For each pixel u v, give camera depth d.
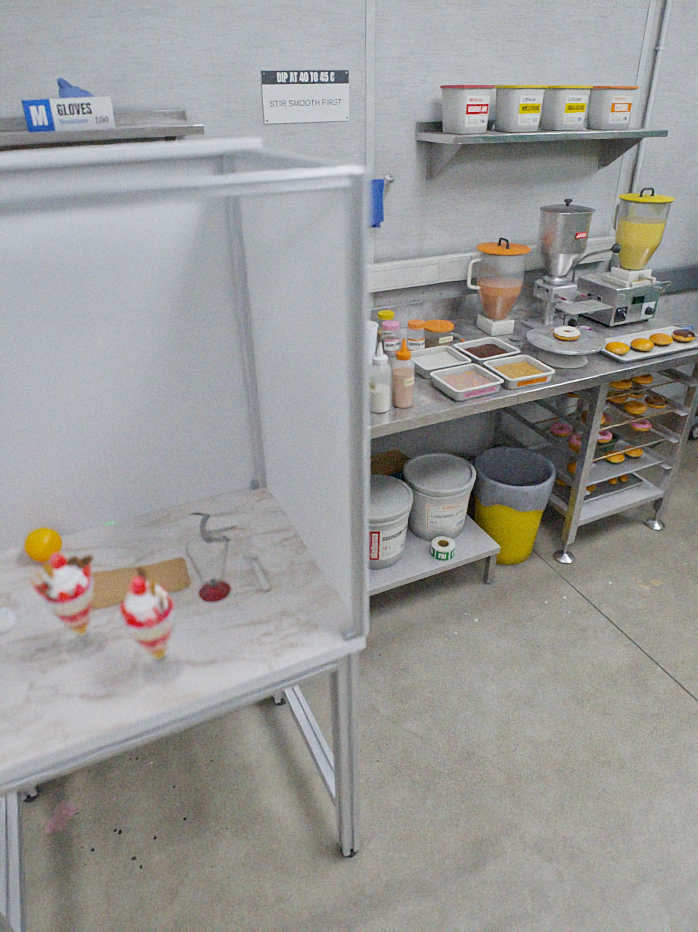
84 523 1.473
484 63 2.150
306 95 1.962
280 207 1.055
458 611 2.381
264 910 1.504
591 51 2.293
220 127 1.908
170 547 1.420
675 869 1.562
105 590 1.288
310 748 1.655
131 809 1.728
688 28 2.414
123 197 0.660
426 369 2.043
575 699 2.024
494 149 2.324
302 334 1.104
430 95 2.128
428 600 2.435
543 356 2.192
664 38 2.366
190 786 1.787
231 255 1.329
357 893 1.535
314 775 1.813
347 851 1.586
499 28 2.112
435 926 1.468
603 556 2.643
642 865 1.574
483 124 2.058
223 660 1.135
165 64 1.768
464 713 1.988
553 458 2.712
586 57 2.296
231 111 1.899
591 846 1.620
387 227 2.297
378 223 2.225
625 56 2.361
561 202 2.562
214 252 1.310
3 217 0.617
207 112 1.873
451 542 2.348
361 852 1.622
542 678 2.101
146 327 1.322
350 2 1.886
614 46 2.321
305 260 1.007
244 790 1.775
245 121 1.929
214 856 1.617
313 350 1.072
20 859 1.414
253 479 1.626
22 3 1.569
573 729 1.928
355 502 1.009
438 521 2.367
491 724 1.951
